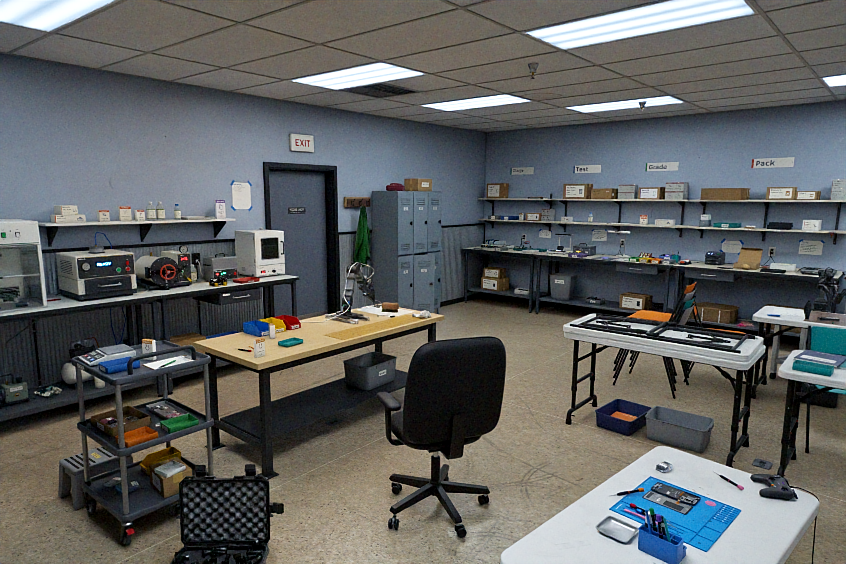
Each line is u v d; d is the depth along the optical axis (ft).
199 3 10.263
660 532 5.878
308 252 22.672
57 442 13.251
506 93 18.815
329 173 22.733
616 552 6.016
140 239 17.304
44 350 15.658
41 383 15.712
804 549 9.487
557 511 10.410
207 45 13.149
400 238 23.627
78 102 15.699
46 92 15.130
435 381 8.857
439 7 10.288
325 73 15.872
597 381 17.603
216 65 15.177
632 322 14.300
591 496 7.098
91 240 16.291
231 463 12.173
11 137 14.669
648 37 12.288
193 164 18.307
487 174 30.843
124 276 15.314
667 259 23.799
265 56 14.084
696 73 15.954
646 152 25.292
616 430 13.831
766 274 20.828
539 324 25.226
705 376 18.218
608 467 12.095
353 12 10.606
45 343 15.670
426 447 9.465
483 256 31.542
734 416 12.004
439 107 21.943
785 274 20.457
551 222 27.694
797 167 21.830
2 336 14.929
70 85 15.520
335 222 22.968
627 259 24.812
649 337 12.715
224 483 8.572
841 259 21.312
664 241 25.238
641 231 25.834
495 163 30.430
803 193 21.121
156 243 17.569
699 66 15.043
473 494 10.953
